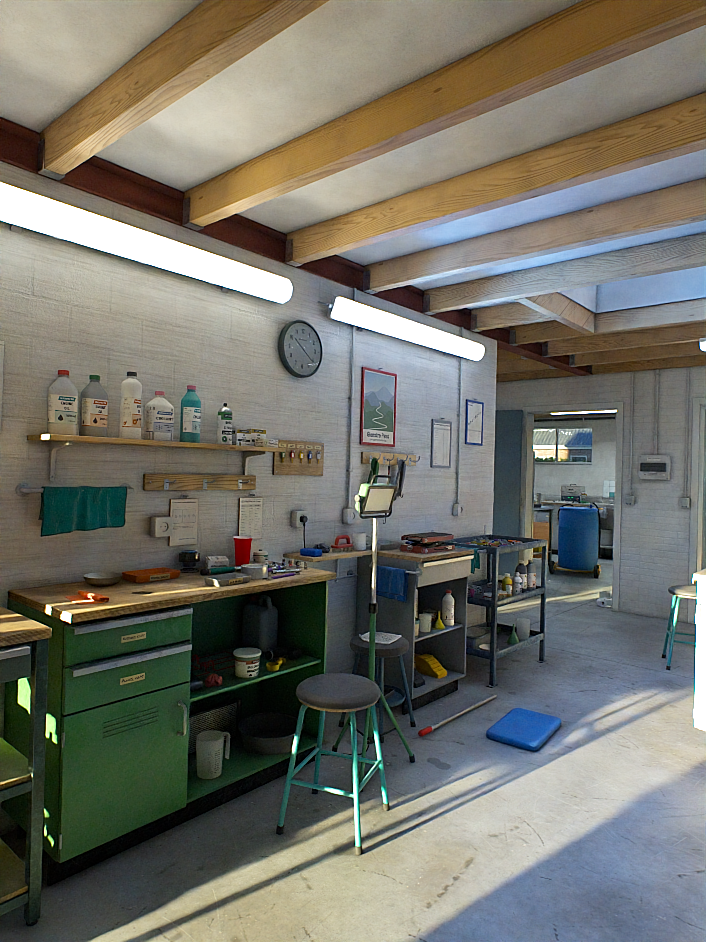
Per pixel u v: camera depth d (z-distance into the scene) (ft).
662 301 14.020
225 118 7.079
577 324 14.262
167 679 7.211
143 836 7.266
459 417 14.707
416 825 7.757
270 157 7.741
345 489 11.791
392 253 11.313
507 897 6.479
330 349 11.418
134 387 7.979
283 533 10.617
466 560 12.367
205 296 9.348
